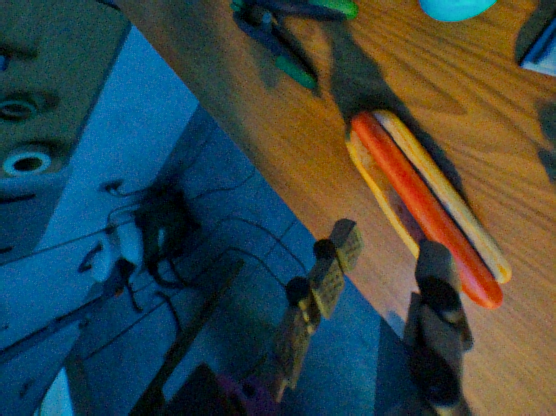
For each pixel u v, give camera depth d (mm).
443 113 166
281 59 224
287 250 1116
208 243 1409
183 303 1450
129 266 1088
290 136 232
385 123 159
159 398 794
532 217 136
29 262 1229
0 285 1185
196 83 328
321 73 224
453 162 159
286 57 224
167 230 1299
